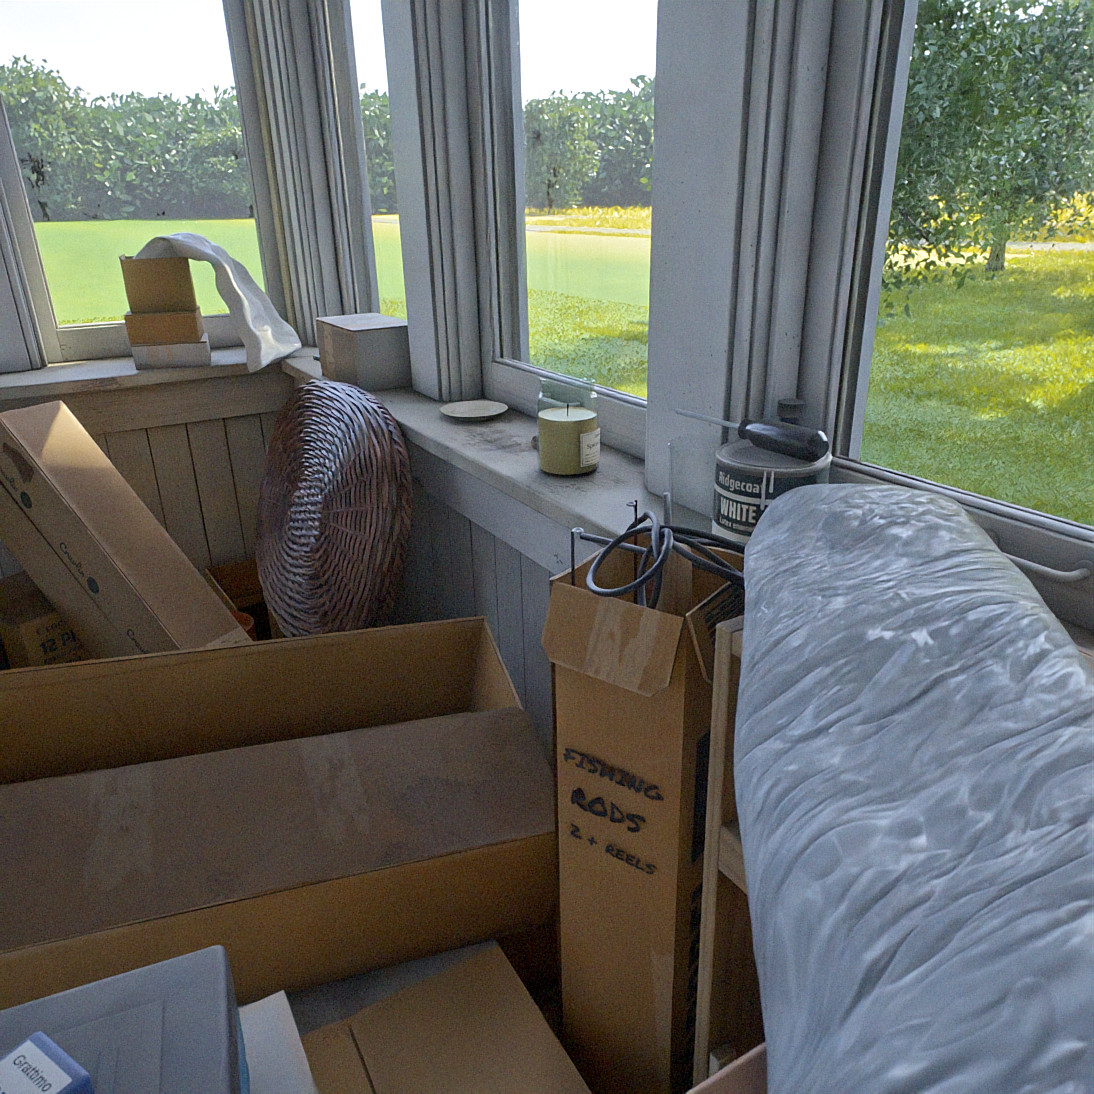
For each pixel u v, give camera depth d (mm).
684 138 952
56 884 783
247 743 1154
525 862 925
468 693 1238
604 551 725
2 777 1053
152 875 802
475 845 877
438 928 941
